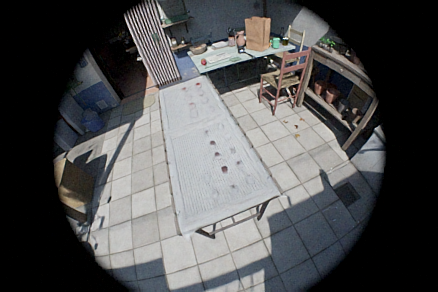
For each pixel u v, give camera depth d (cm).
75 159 215.4
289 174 150.1
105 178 182.2
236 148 78.5
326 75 182.4
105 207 156.8
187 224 61.4
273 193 65.7
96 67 231.4
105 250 127.1
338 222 115.0
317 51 138.3
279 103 218.0
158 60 249.8
